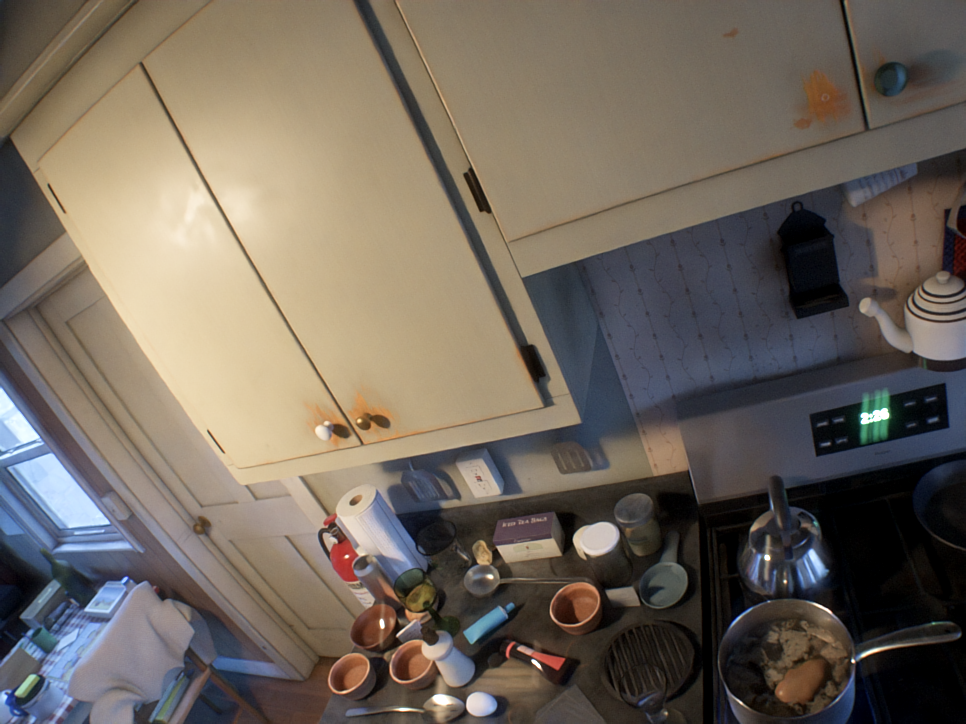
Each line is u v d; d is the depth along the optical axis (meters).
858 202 0.724
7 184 1.322
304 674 2.449
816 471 1.011
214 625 2.412
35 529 2.540
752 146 0.580
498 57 0.601
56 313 1.734
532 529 1.329
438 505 1.517
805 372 1.047
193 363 0.992
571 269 1.015
